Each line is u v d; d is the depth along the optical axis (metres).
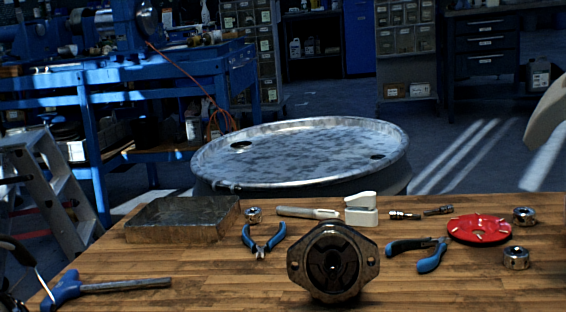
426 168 4.035
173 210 1.141
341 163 1.386
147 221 1.106
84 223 2.907
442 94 6.357
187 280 0.857
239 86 3.511
